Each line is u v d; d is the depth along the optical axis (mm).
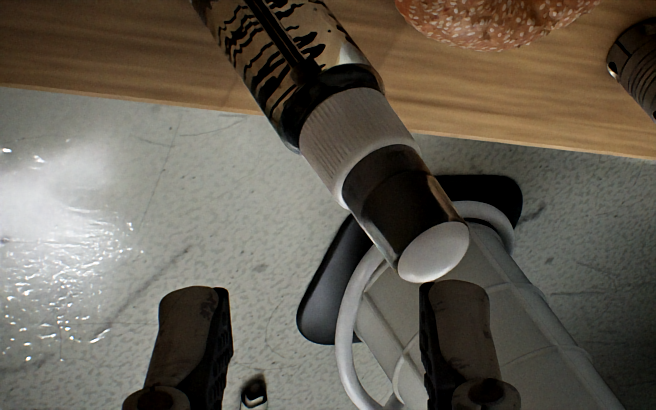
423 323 279
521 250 2370
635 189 2422
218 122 1805
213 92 436
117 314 1959
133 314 1976
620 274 2597
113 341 1994
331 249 2092
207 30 417
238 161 1873
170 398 248
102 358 2007
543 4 444
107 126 1712
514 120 523
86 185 1761
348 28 447
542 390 1922
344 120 352
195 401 252
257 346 2177
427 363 264
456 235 337
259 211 1964
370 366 2379
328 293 2133
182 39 415
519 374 1940
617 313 2694
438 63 480
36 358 1935
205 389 253
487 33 440
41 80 398
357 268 2065
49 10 383
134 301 1958
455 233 336
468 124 511
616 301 2659
